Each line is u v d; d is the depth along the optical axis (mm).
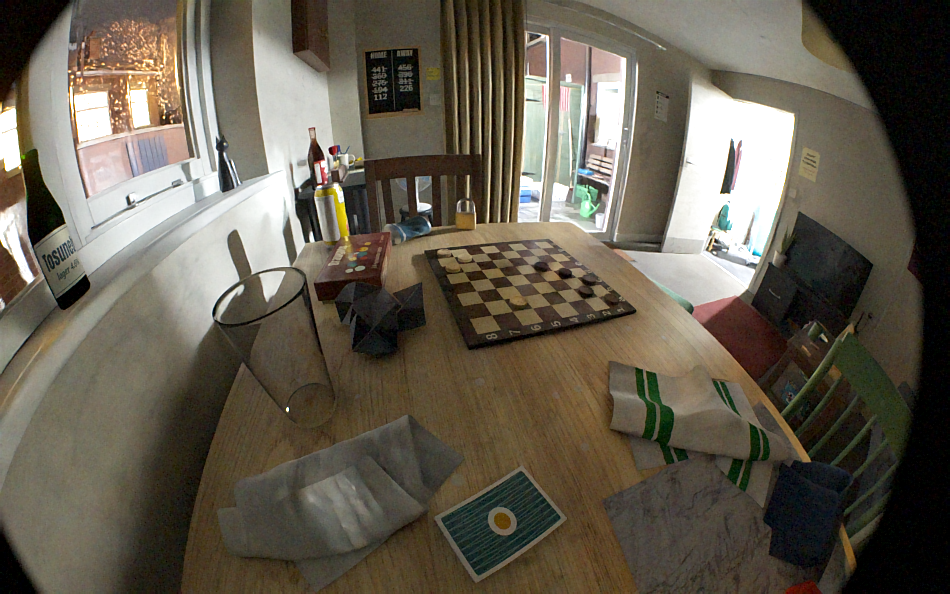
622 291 464
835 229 703
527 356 348
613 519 178
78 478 104
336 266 467
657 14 944
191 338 389
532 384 312
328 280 429
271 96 677
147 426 247
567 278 485
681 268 2213
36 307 121
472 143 1909
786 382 829
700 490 174
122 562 108
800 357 635
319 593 142
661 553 140
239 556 153
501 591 147
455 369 336
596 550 161
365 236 574
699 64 1400
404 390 313
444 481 228
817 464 106
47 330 114
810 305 1110
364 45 1376
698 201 2121
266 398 299
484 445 255
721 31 675
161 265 317
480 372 331
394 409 292
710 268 2258
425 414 287
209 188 607
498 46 1374
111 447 171
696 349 331
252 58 501
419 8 1243
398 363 346
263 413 282
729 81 1274
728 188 2189
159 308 311
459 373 331
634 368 315
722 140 1670
